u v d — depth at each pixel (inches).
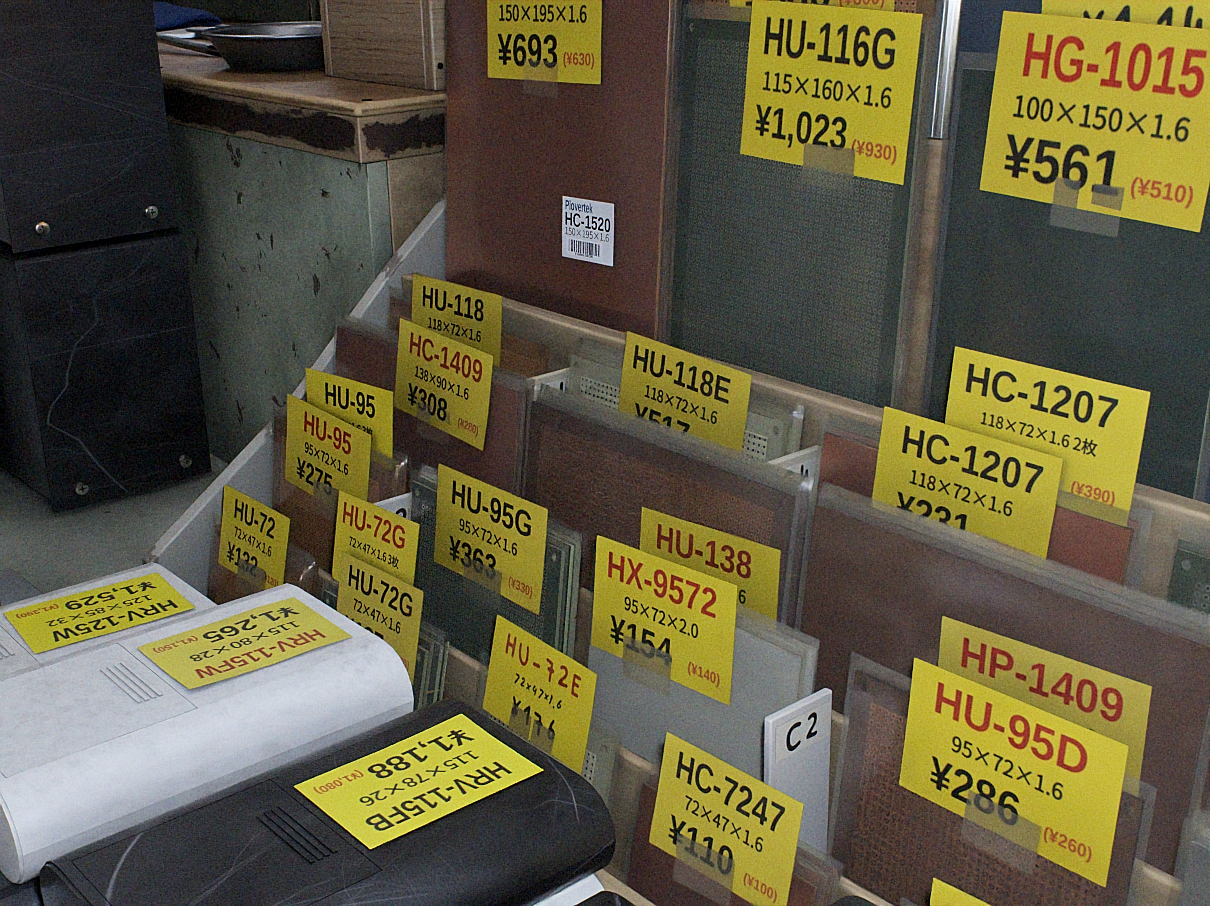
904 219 20.72
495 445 24.61
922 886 17.64
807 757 18.32
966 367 19.00
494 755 15.55
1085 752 15.74
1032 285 19.36
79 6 31.18
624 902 13.92
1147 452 18.52
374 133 28.61
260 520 25.65
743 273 23.19
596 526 22.73
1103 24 17.98
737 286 23.33
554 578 21.68
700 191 23.60
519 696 21.09
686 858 18.23
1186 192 17.54
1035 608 17.08
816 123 21.56
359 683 17.12
